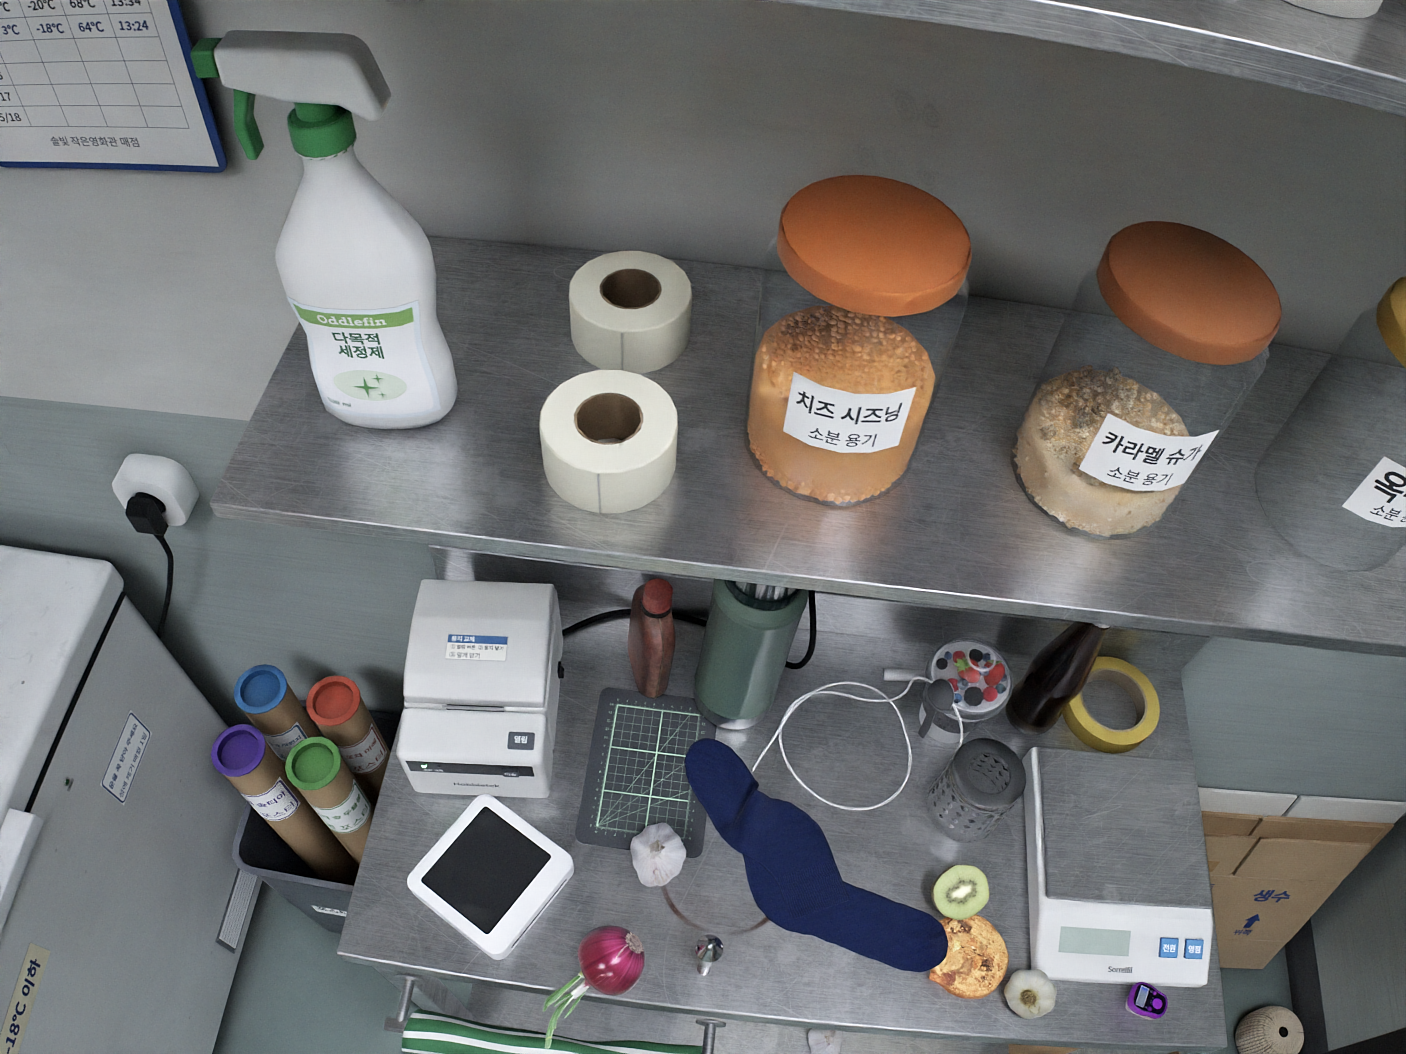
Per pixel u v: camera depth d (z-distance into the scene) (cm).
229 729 124.8
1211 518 64.3
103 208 77.4
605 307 66.8
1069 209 68.7
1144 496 59.4
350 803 129.6
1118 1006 93.0
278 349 89.8
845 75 62.6
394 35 63.2
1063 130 63.7
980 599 60.0
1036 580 60.7
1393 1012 141.8
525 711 98.3
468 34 62.8
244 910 165.4
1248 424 69.7
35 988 105.6
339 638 136.2
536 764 95.4
